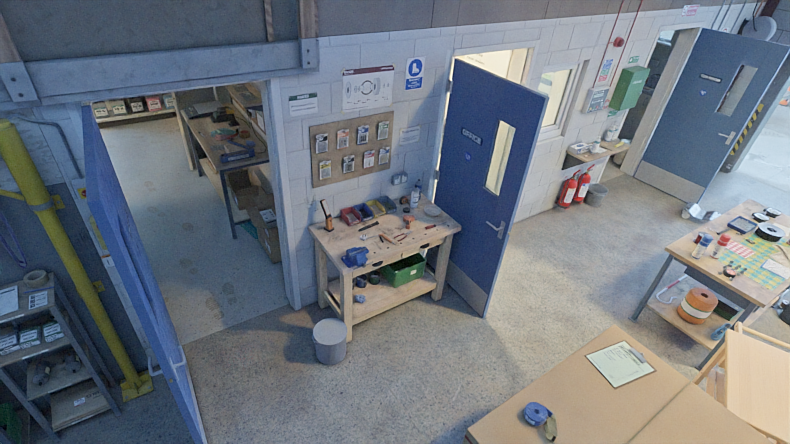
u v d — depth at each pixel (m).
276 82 2.615
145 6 2.056
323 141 3.011
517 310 4.016
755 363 2.603
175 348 2.694
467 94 3.244
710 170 5.463
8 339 2.384
